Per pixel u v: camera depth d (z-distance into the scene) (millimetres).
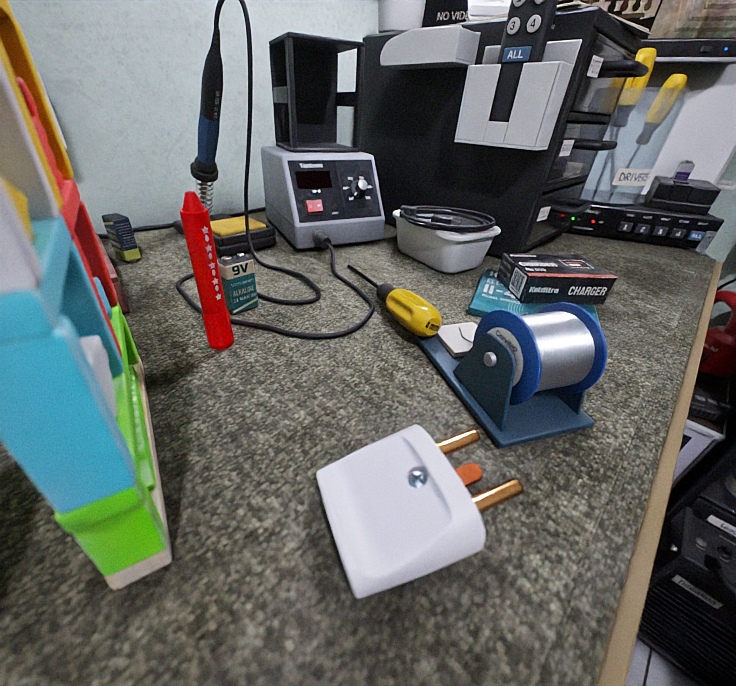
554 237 517
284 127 469
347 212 428
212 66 325
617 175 498
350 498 140
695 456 738
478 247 379
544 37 311
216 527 147
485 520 154
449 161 437
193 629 118
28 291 68
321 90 465
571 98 334
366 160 437
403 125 464
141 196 470
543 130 332
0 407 75
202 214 201
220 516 151
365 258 422
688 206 499
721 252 832
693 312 338
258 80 512
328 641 117
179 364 237
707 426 709
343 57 592
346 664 112
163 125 453
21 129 96
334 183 421
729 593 568
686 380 253
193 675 109
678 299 361
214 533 145
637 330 303
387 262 414
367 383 229
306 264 397
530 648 118
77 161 409
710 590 625
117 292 275
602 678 115
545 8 301
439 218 383
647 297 362
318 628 120
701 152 601
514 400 185
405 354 258
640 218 508
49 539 140
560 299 320
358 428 196
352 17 572
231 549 140
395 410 209
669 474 184
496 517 156
